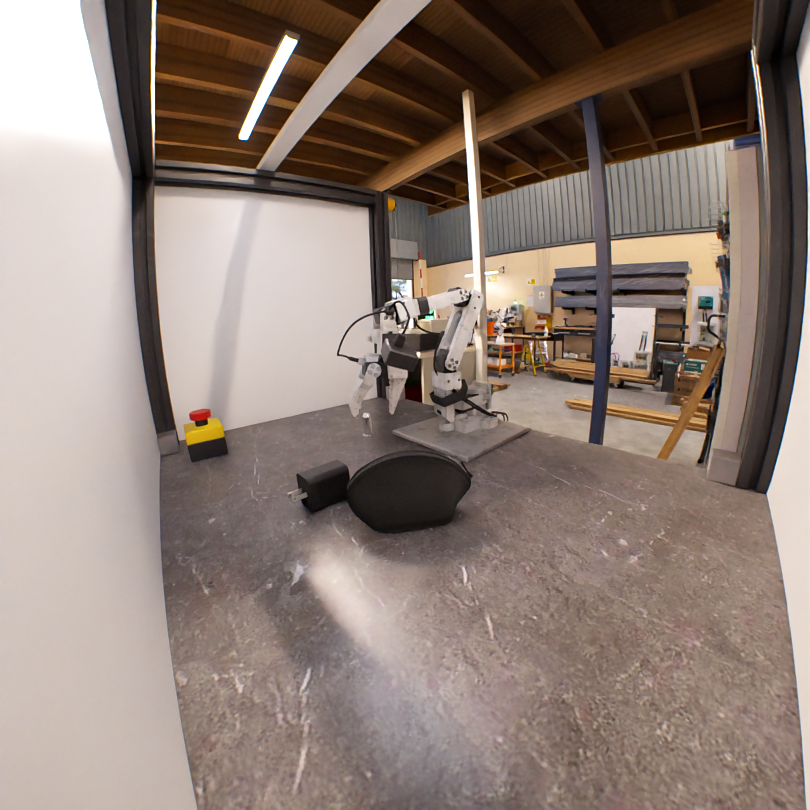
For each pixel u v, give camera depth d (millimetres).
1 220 66
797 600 138
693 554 227
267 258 661
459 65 1656
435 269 11064
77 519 101
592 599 206
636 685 134
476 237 2056
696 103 1642
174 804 70
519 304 8505
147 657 120
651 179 5418
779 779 69
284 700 142
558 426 3236
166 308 540
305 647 181
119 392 251
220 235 584
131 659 101
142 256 471
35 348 91
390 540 305
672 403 3682
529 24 1354
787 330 251
